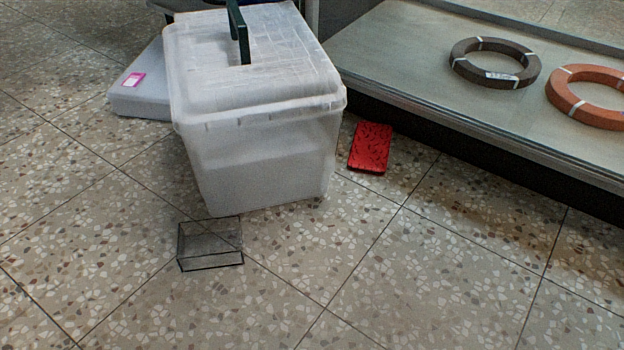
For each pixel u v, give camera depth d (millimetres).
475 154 933
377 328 681
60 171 927
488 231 823
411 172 938
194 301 711
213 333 672
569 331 680
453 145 954
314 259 773
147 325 680
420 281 743
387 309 705
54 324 680
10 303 705
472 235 816
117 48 1314
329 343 663
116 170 932
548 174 854
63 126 1038
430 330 679
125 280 738
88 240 798
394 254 783
